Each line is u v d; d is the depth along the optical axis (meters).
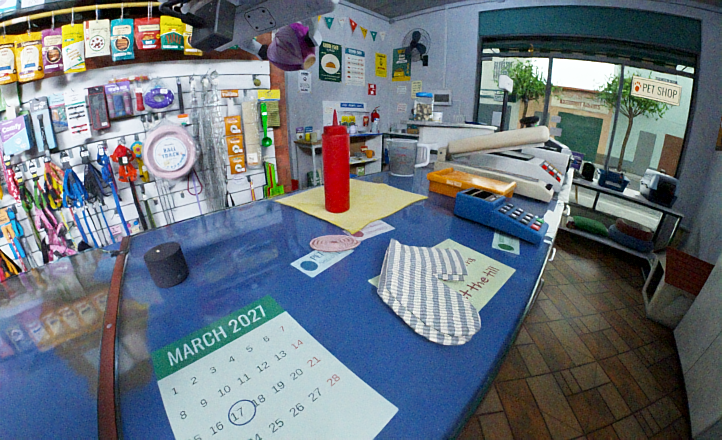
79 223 0.857
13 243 0.610
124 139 1.000
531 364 1.027
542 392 0.873
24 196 0.613
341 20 2.977
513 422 0.774
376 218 0.482
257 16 0.216
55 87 0.638
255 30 0.236
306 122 3.254
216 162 1.377
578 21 1.780
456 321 0.229
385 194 0.627
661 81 1.332
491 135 0.672
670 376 0.692
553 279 1.668
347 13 3.012
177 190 1.309
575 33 1.867
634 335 1.028
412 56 3.552
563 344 1.103
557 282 1.629
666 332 0.960
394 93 4.062
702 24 0.737
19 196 0.631
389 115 4.300
